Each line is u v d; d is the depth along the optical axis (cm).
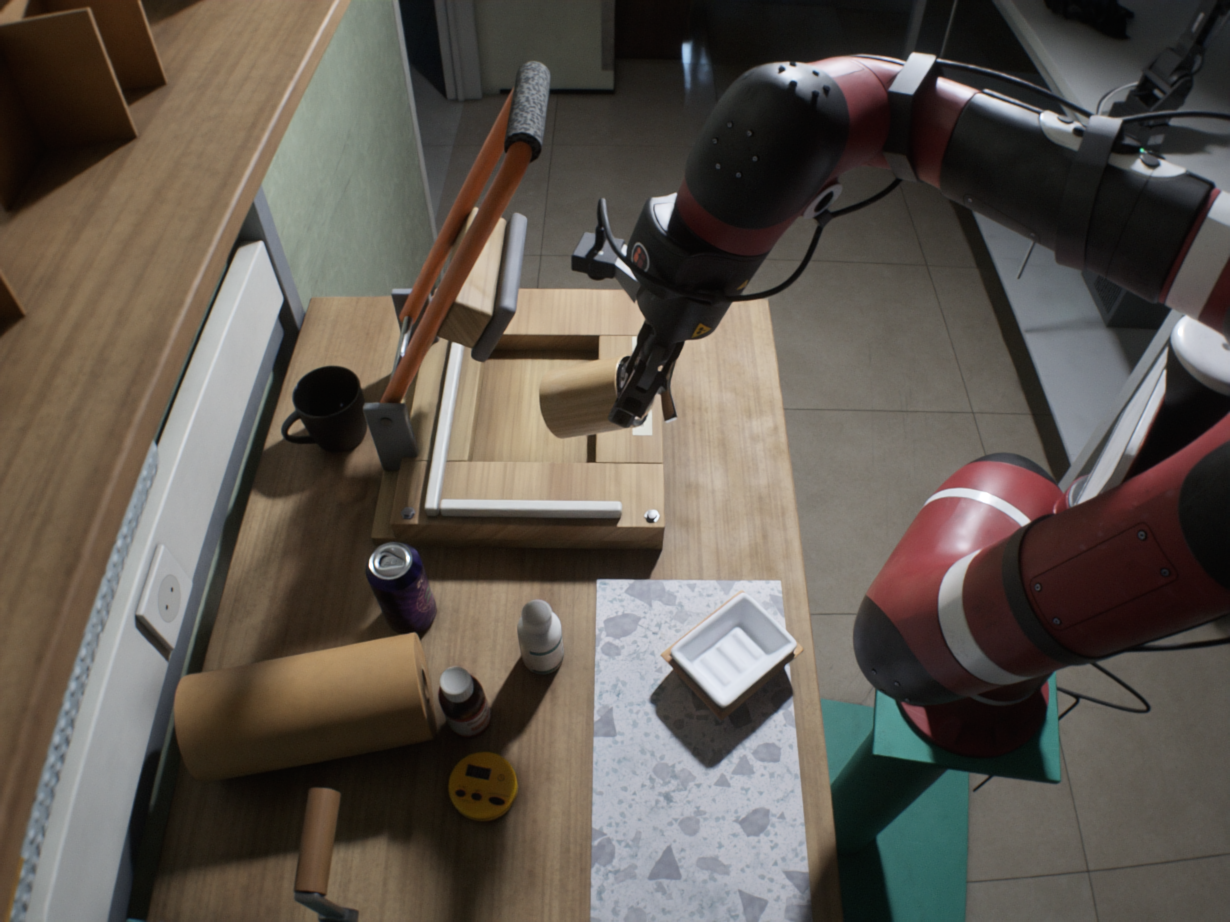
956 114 61.0
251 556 104.1
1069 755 177.0
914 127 63.3
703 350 125.7
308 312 129.1
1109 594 51.4
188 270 40.6
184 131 48.0
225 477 107.2
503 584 102.8
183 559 92.8
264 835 84.6
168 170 45.6
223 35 55.2
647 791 88.7
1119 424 79.8
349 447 113.0
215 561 111.2
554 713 93.7
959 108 60.9
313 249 147.1
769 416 118.8
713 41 350.7
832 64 60.9
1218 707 182.7
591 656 97.7
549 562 104.7
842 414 231.7
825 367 241.6
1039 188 57.5
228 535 115.4
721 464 113.8
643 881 83.3
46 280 40.3
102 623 48.8
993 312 257.1
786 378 238.8
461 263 85.0
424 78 329.6
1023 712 99.0
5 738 26.7
